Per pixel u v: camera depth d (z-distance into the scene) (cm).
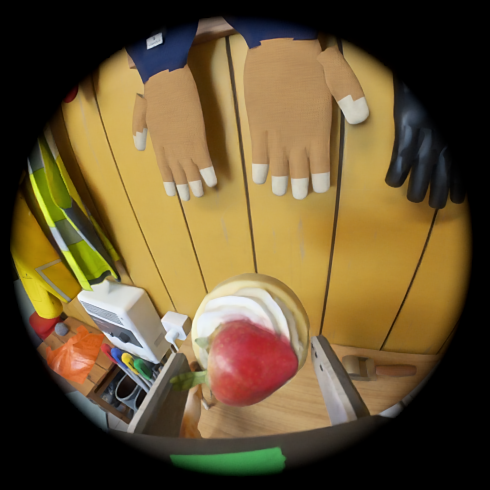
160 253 51.8
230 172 33.9
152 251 52.6
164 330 72.1
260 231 38.1
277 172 25.6
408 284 33.1
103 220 53.3
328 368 8.6
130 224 50.0
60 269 70.6
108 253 58.8
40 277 62.1
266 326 10.5
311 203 32.0
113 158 41.0
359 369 38.3
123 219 50.0
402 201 27.0
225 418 36.3
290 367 9.3
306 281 40.6
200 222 41.8
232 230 40.1
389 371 36.7
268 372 8.9
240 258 43.3
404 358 40.1
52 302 69.6
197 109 24.9
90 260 55.3
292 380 41.2
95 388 81.5
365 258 33.6
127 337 62.1
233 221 38.9
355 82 18.0
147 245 52.6
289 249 38.0
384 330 40.3
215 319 11.1
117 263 62.5
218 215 39.3
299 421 34.1
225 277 48.2
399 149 19.4
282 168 25.3
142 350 65.7
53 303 70.0
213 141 32.0
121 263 61.6
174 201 41.2
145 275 60.1
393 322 39.1
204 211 40.0
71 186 43.2
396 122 18.8
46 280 64.3
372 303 37.9
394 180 21.0
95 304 59.7
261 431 33.6
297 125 21.8
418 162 19.2
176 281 56.0
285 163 24.9
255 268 44.1
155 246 51.1
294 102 20.6
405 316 36.7
